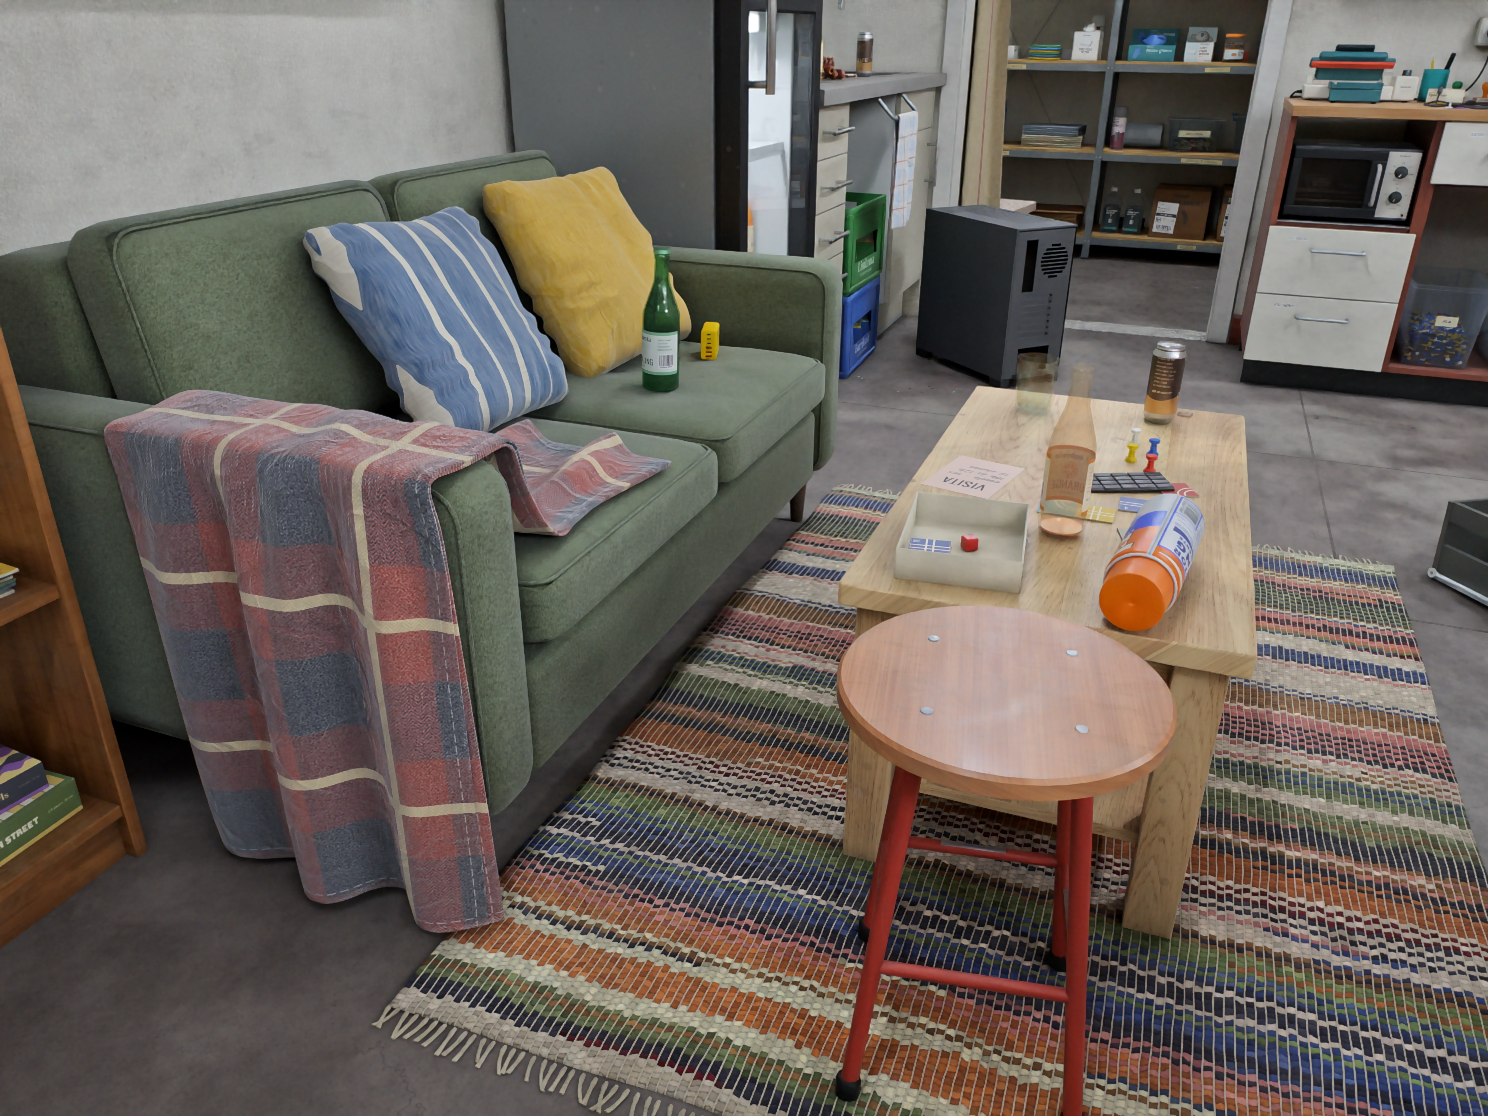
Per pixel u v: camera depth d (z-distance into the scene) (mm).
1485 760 1752
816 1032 1259
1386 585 2297
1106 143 5750
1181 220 5471
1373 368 3442
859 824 1501
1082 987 1077
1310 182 3448
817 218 3079
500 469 1320
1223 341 4108
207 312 1512
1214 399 3483
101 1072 1210
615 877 1488
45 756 1505
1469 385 3427
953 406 3398
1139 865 1367
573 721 1544
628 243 2233
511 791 1373
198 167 1817
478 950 1368
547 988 1315
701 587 1923
